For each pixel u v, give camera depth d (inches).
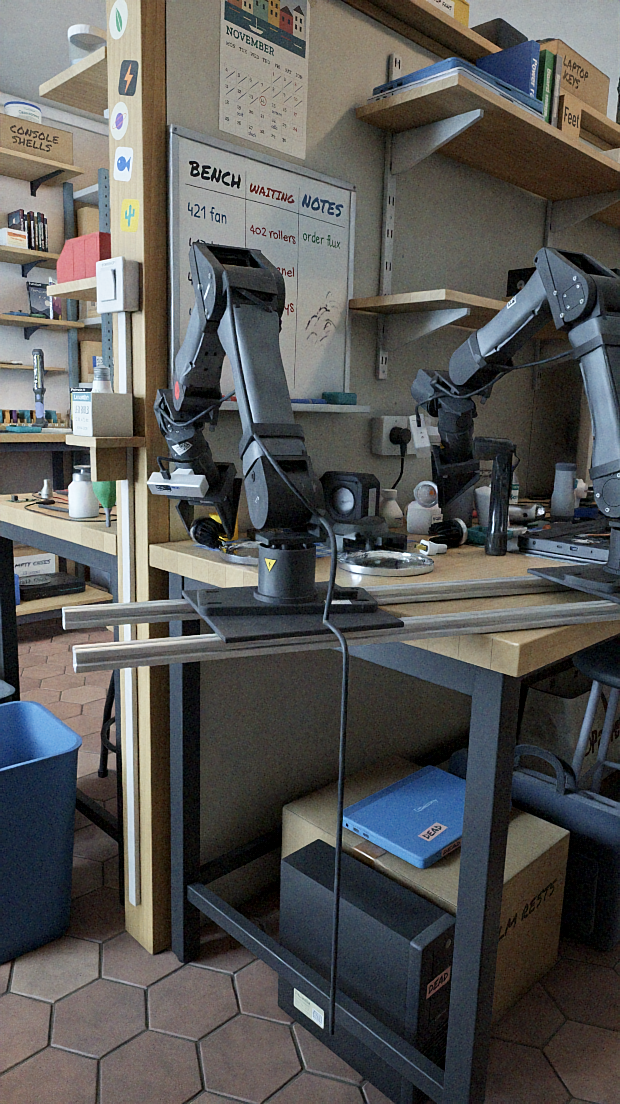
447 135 56.46
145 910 56.49
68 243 54.38
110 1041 48.91
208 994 53.02
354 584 40.57
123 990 53.17
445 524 51.98
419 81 53.07
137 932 57.80
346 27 55.63
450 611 35.67
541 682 83.63
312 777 66.21
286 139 53.34
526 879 50.80
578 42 107.54
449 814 54.93
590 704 64.59
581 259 41.65
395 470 67.63
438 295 53.36
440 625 31.32
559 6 98.16
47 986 53.34
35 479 145.92
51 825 55.32
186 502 49.22
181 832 53.42
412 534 57.27
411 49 60.74
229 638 27.35
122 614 31.97
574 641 34.52
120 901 61.39
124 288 46.86
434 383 49.37
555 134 59.53
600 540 50.80
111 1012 51.23
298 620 29.72
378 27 57.86
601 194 74.27
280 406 32.23
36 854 55.04
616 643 68.39
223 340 34.14
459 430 49.83
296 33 52.52
